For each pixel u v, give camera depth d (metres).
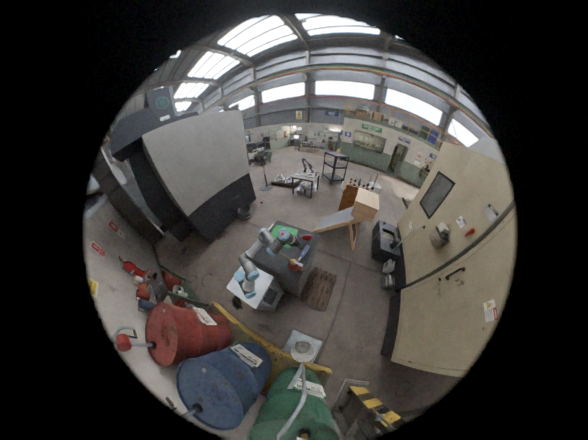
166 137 0.595
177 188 1.083
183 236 2.043
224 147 1.529
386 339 0.954
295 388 0.414
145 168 0.798
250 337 1.107
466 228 0.404
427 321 0.535
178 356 0.273
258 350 0.844
